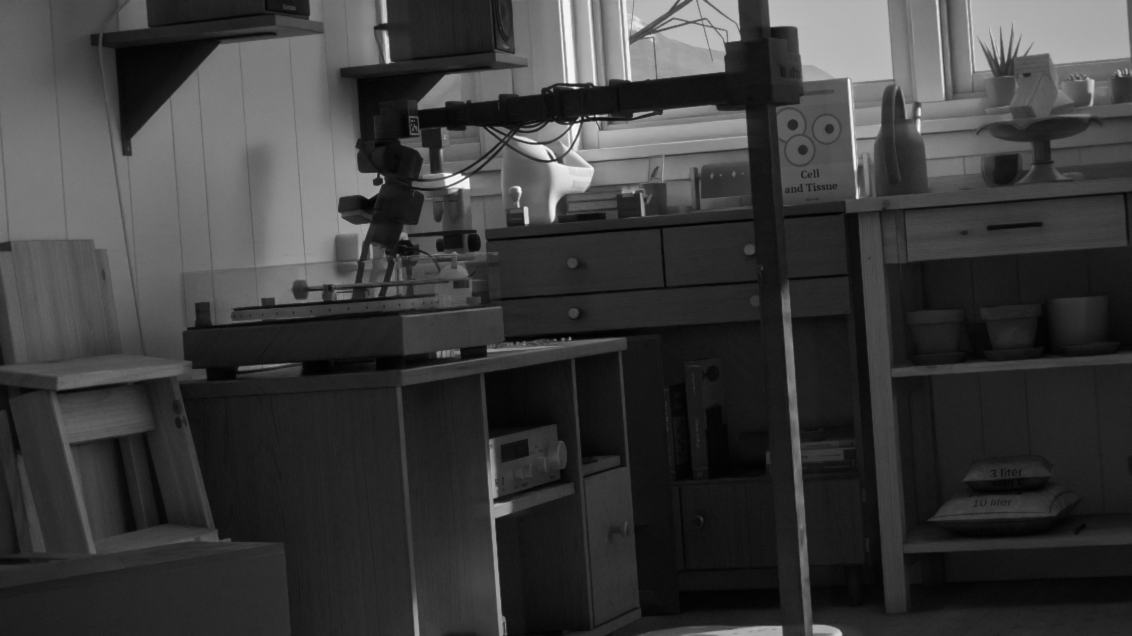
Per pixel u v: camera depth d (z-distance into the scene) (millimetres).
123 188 3879
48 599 2586
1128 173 5803
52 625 2588
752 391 6087
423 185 5948
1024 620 5275
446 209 6045
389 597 3708
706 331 6115
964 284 5949
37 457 3381
